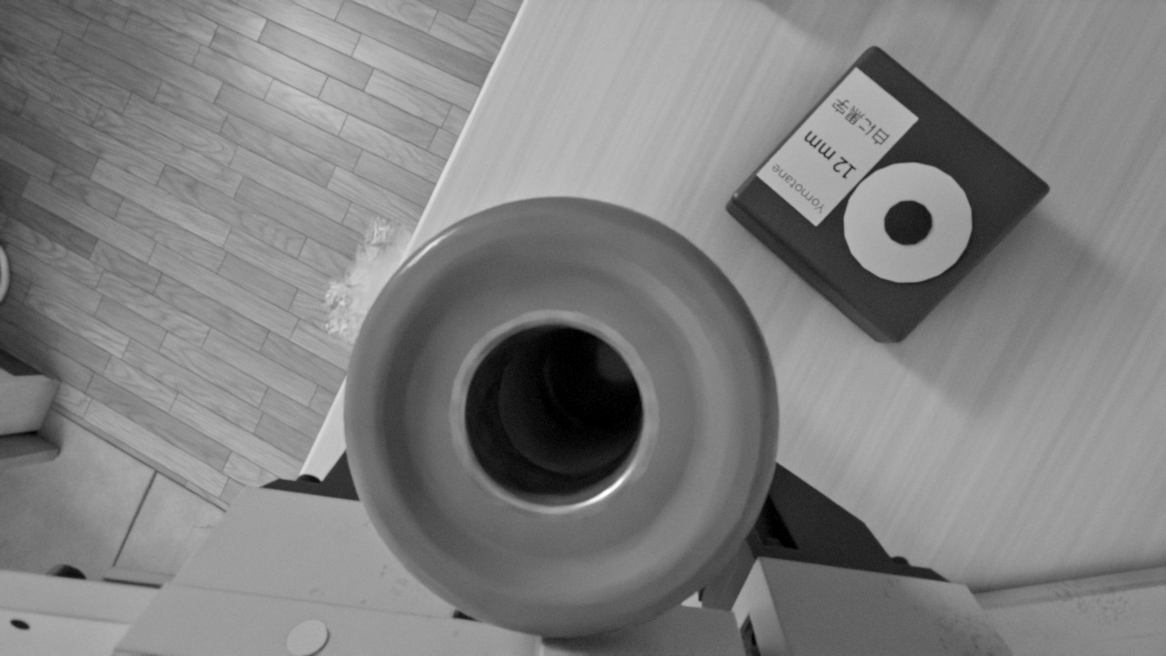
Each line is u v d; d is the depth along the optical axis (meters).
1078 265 0.196
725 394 0.065
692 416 0.068
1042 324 0.197
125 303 1.196
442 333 0.072
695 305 0.065
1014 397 0.199
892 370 0.204
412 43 1.118
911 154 0.186
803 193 0.189
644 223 0.066
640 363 0.069
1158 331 0.193
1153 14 0.194
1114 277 0.195
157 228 1.188
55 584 0.086
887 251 0.186
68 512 1.211
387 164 1.124
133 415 1.193
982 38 0.200
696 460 0.067
